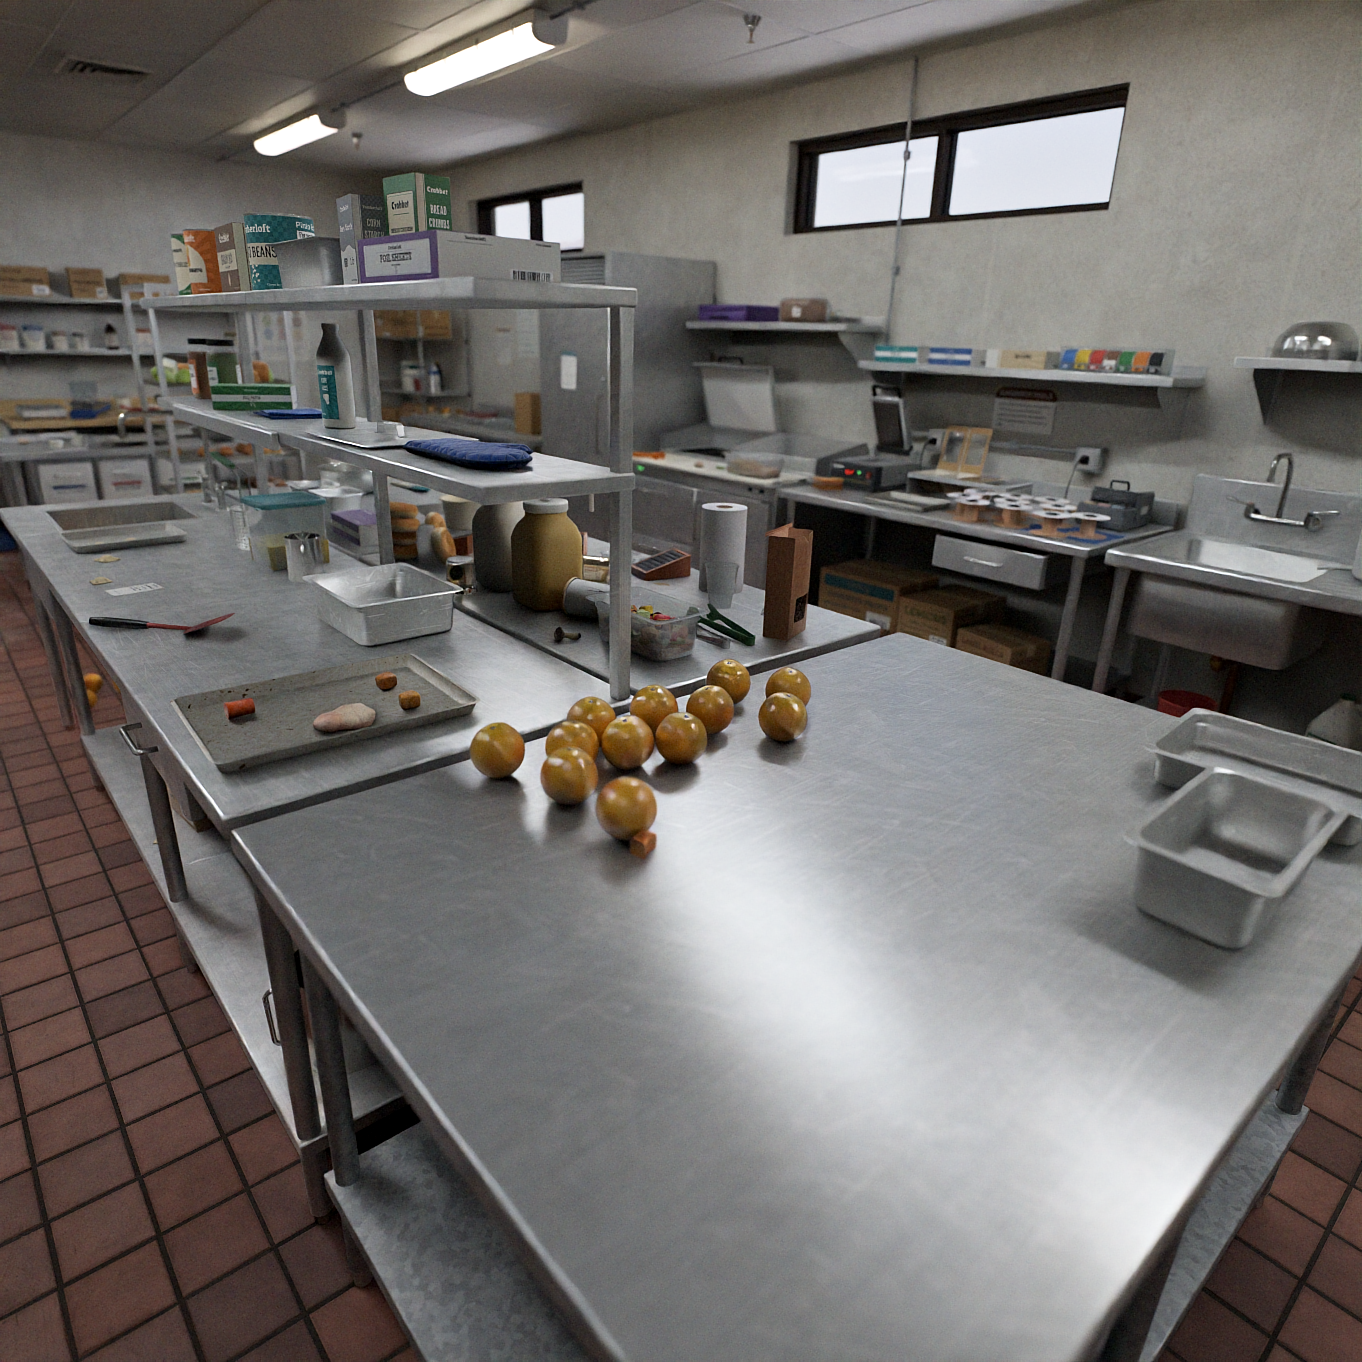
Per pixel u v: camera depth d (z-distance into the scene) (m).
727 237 5.155
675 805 1.335
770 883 1.150
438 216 1.692
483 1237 1.369
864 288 4.534
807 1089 0.834
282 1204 1.680
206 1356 1.423
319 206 7.609
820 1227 0.703
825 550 4.674
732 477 4.422
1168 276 3.476
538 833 1.249
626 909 1.089
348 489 3.297
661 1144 0.772
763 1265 0.672
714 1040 0.889
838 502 3.976
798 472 4.533
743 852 1.218
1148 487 3.703
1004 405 4.098
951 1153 0.771
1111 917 1.102
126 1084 1.933
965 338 4.178
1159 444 3.635
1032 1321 0.638
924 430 4.449
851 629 2.184
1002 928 1.075
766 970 0.991
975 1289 0.659
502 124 5.636
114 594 2.275
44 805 3.036
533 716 1.630
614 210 5.842
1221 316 3.369
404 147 6.431
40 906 2.511
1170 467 3.622
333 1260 1.581
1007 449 4.138
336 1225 1.644
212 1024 2.109
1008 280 3.963
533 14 3.596
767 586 2.063
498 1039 0.881
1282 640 2.879
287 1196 1.696
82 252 6.650
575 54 4.188
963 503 3.708
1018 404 4.047
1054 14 3.476
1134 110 3.439
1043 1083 0.848
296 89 4.929
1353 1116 1.947
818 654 2.079
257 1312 1.491
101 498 6.669
